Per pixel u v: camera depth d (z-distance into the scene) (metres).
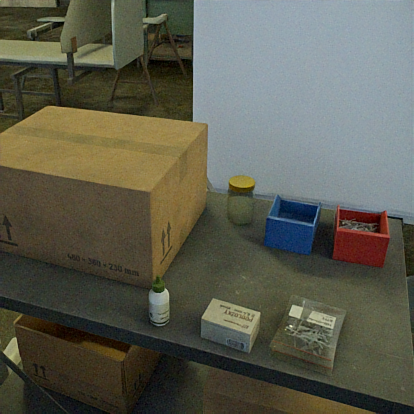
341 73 1.664
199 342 0.903
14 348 1.948
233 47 1.764
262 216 1.260
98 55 4.072
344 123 1.732
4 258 1.162
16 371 1.140
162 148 1.091
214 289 1.028
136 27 4.146
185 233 1.176
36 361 1.367
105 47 4.352
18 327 1.338
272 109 1.809
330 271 1.058
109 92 5.575
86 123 1.249
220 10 1.724
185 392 1.378
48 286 1.064
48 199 1.044
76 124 1.246
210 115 1.913
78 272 1.101
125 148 1.102
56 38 8.265
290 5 1.632
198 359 0.902
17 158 1.086
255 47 1.734
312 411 1.019
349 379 0.816
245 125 1.876
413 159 1.697
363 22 1.572
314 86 1.716
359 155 1.761
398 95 1.626
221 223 1.242
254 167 1.938
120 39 3.873
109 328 0.959
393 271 1.047
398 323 0.918
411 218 1.806
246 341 0.864
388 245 1.127
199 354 0.896
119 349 1.522
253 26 1.706
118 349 1.522
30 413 1.345
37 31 5.356
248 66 1.773
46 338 1.303
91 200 0.995
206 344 0.898
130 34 4.040
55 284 1.069
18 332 1.348
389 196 1.785
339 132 1.753
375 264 1.061
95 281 1.071
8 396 1.397
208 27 1.766
